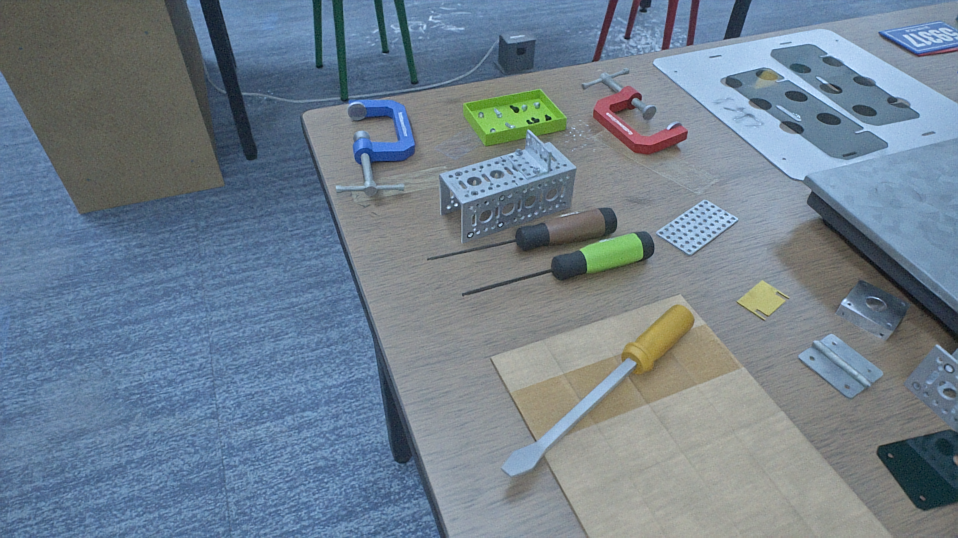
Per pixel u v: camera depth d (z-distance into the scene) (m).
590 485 0.423
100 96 1.549
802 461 0.440
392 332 0.517
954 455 0.451
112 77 1.530
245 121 1.832
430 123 0.735
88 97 1.541
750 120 0.753
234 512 1.166
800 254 0.594
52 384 1.350
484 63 2.390
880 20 0.965
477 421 0.461
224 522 1.153
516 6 2.757
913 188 0.593
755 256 0.591
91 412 1.305
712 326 0.529
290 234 1.698
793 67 0.852
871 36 0.925
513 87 0.797
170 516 1.158
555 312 0.536
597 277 0.566
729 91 0.799
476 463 0.438
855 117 0.763
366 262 0.573
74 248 1.641
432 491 0.423
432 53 2.436
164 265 1.606
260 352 1.422
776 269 0.579
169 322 1.476
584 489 0.421
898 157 0.628
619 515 0.410
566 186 0.611
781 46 0.891
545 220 0.619
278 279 1.581
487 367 0.495
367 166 0.648
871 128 0.747
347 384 1.368
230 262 1.619
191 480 1.207
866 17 0.971
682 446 0.445
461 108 0.760
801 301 0.552
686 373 0.490
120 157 1.669
